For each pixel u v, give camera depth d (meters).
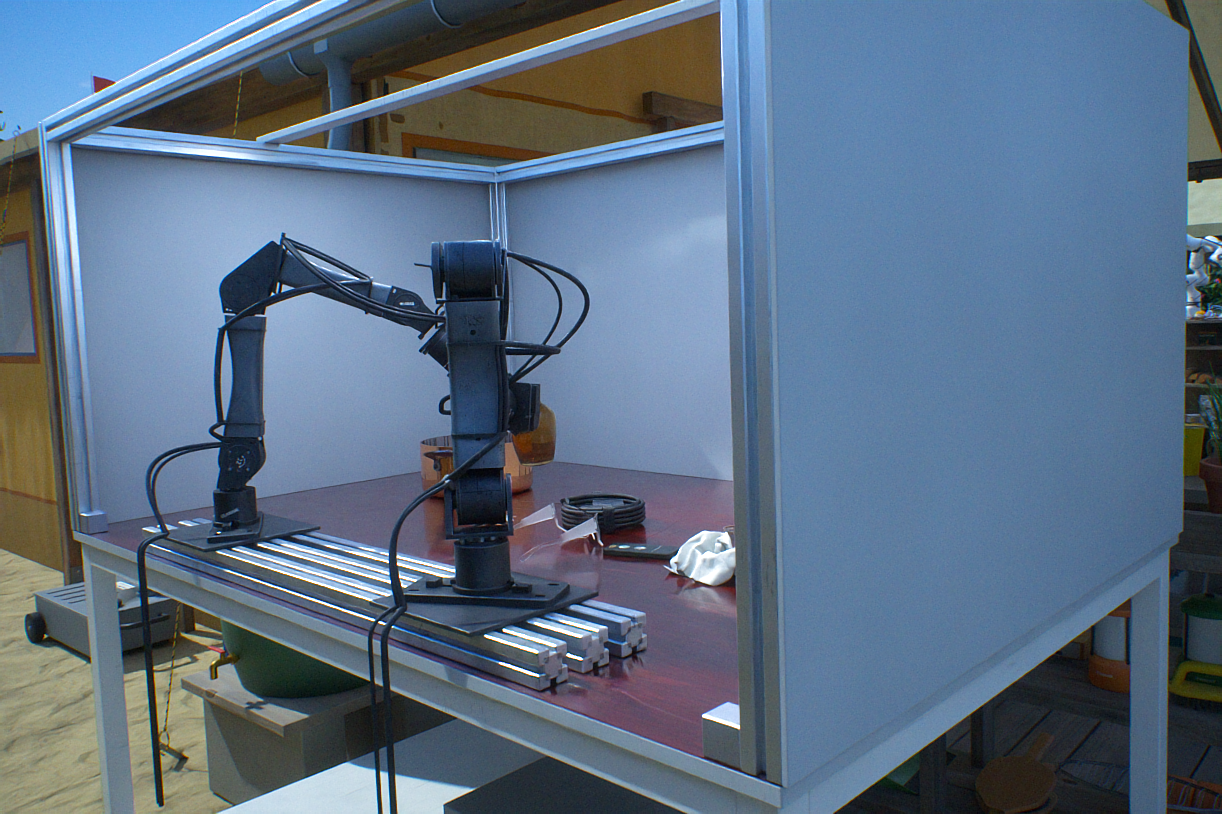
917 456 0.891
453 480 1.120
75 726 3.181
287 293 1.446
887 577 0.858
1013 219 1.027
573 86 3.774
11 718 3.260
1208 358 8.809
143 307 1.954
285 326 2.172
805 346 0.754
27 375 5.336
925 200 0.886
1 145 4.506
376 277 2.334
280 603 1.319
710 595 1.282
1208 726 1.743
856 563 0.819
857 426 0.813
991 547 1.014
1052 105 1.093
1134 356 1.331
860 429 0.817
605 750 0.911
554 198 2.446
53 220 1.798
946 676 0.949
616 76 3.938
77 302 1.830
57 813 2.606
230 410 1.545
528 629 1.070
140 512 1.963
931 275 0.899
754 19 0.717
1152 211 1.367
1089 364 1.206
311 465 2.228
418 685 1.117
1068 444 1.163
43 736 3.111
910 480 0.883
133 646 3.837
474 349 1.124
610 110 3.918
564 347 2.468
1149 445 1.393
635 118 4.071
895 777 2.282
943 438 0.927
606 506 1.712
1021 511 1.068
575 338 2.438
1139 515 1.370
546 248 2.482
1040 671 2.030
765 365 0.737
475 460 1.105
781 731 0.756
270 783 2.460
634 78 4.058
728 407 2.128
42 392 5.220
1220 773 2.579
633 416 2.324
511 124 3.539
